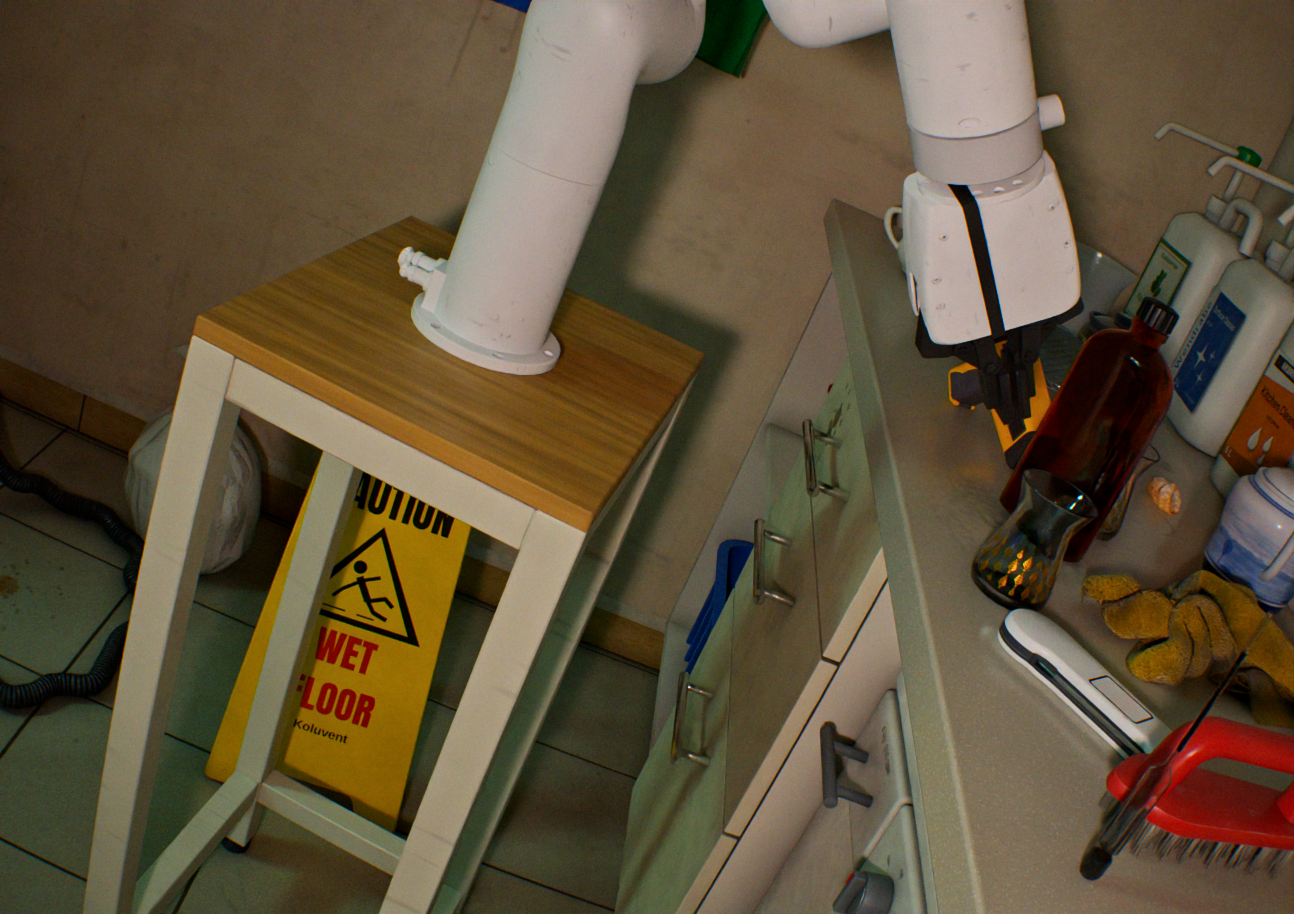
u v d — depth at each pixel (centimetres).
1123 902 62.7
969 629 83.8
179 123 195.0
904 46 66.1
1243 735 65.9
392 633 161.1
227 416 91.6
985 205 69.5
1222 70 179.9
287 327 91.5
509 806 182.3
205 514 95.6
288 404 88.4
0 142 197.8
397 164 195.7
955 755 69.6
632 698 217.7
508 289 97.7
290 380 87.5
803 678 116.0
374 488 157.0
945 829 66.1
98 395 214.4
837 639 112.2
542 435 92.7
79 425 217.3
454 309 99.3
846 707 114.7
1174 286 169.5
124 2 187.4
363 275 105.4
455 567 160.5
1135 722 77.0
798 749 116.9
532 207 94.9
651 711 216.5
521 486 86.1
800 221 195.0
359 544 158.2
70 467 207.6
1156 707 84.5
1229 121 182.9
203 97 193.1
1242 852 68.4
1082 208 190.6
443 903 142.9
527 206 94.9
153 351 211.3
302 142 195.2
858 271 157.1
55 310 209.5
